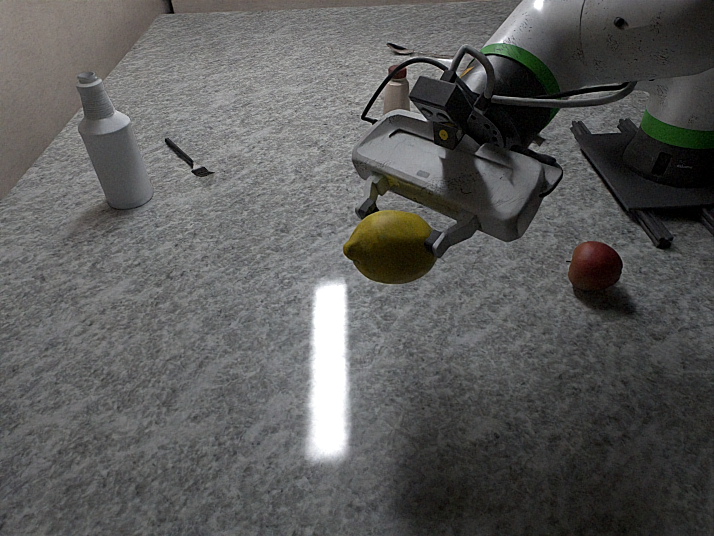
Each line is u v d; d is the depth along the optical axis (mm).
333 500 533
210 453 576
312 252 832
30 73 1221
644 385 626
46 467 571
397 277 503
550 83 519
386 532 508
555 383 632
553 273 778
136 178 917
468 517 517
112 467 568
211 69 1438
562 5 515
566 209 898
